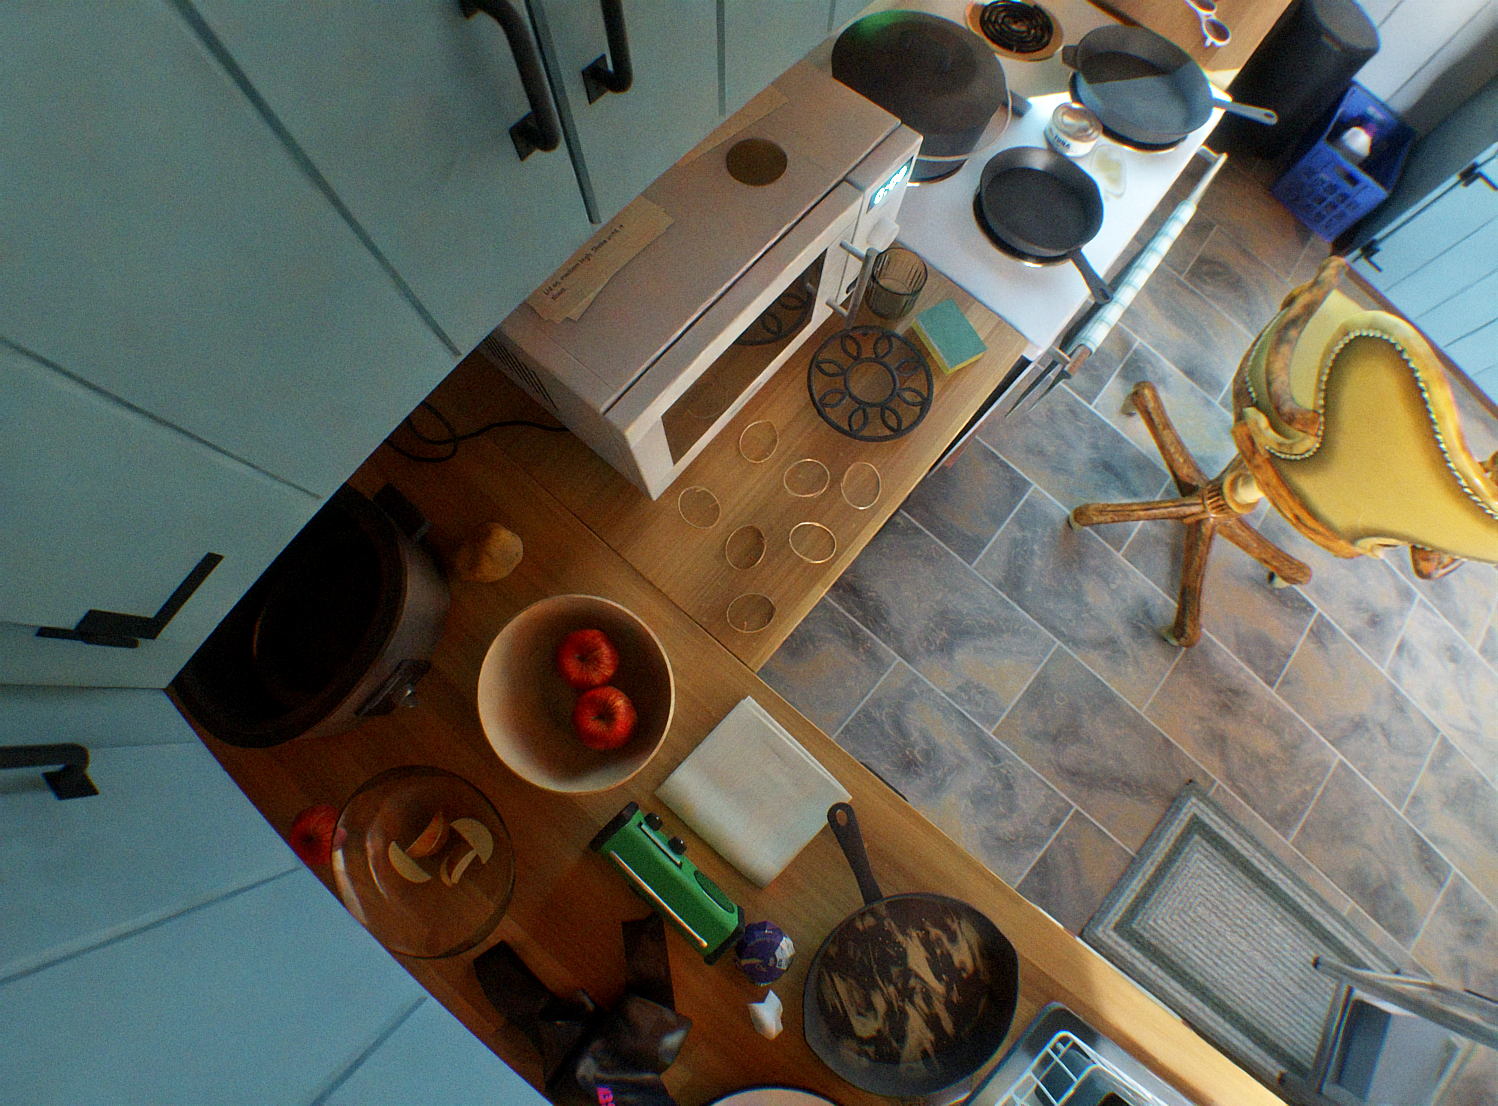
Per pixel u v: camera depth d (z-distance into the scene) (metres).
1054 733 1.731
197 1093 0.227
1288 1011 1.529
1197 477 1.719
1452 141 1.612
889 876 0.825
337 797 0.847
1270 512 1.859
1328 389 1.005
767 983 0.758
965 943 0.798
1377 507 1.016
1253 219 2.092
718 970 0.800
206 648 0.749
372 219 0.348
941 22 0.970
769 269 0.702
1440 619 1.776
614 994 0.793
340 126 0.292
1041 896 1.637
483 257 0.445
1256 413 1.264
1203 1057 0.755
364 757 0.860
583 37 0.370
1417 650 1.756
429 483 0.943
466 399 0.970
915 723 1.743
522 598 0.907
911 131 0.743
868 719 1.747
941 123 0.928
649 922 0.764
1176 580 1.817
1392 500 0.966
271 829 0.458
